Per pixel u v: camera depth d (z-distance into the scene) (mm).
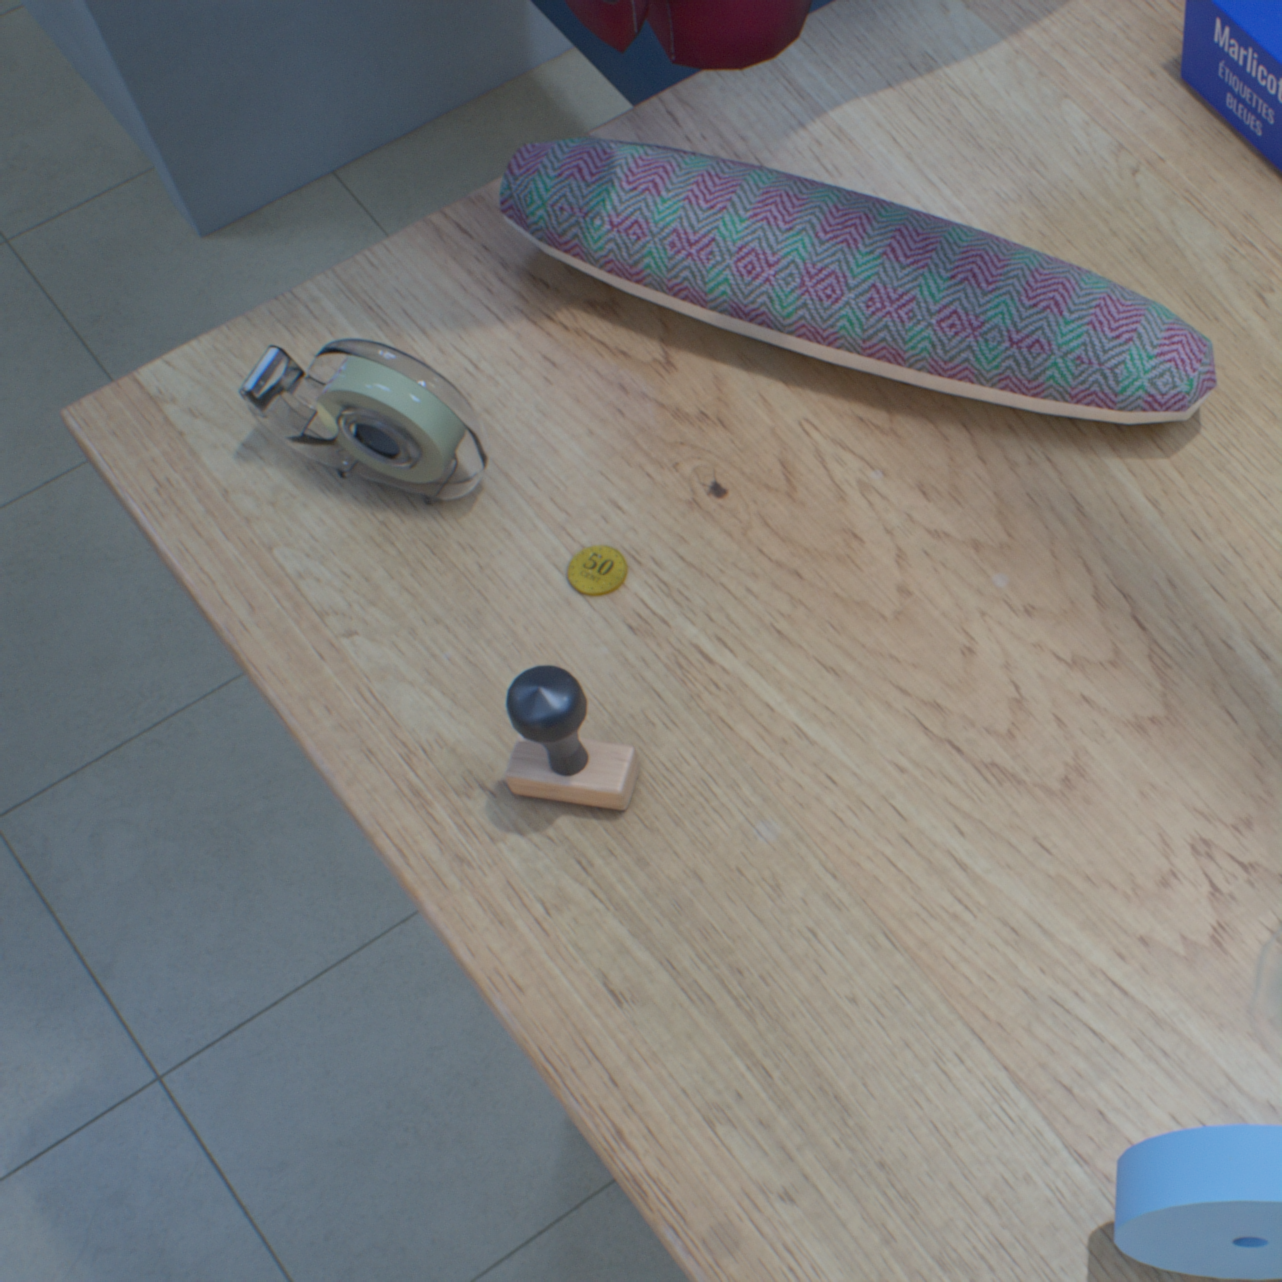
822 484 920
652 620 885
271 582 891
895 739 860
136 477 915
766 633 883
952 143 1017
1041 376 897
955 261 899
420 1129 1733
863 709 866
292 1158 1719
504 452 925
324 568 894
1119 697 871
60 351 2109
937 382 916
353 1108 1740
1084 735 863
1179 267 982
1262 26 974
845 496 917
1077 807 847
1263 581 900
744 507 913
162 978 1792
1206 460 930
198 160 2114
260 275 2161
